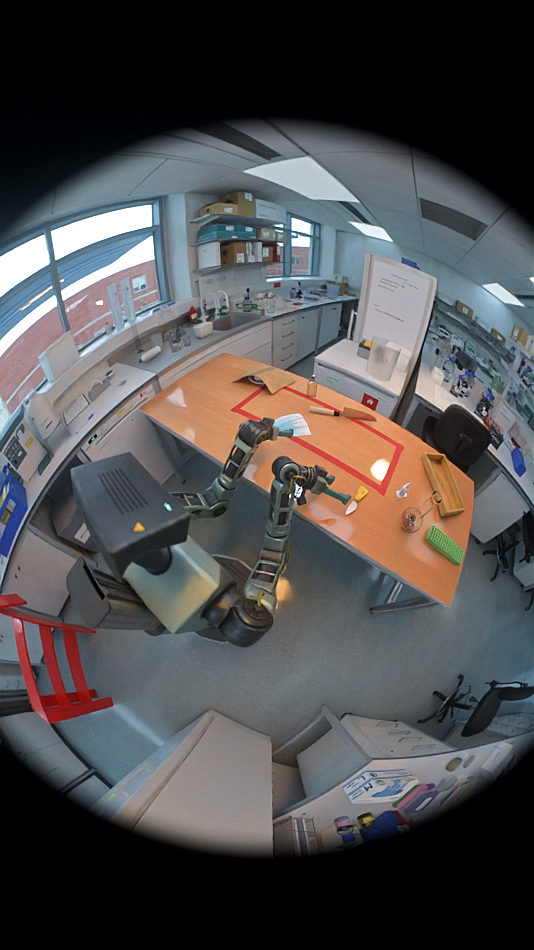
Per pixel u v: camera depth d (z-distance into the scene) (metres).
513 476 0.762
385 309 1.096
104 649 1.013
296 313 1.922
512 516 0.923
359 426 1.005
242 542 1.549
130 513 0.250
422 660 0.984
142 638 1.139
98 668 0.885
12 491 0.521
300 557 1.494
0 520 0.424
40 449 0.766
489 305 1.015
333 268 2.687
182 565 0.434
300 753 0.564
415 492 0.825
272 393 1.119
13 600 0.365
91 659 0.915
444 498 0.796
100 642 1.039
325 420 1.018
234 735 0.623
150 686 0.920
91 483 0.254
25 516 0.627
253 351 1.757
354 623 1.240
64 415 1.022
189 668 1.062
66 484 1.425
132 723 0.612
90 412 0.989
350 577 1.410
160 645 1.132
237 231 0.869
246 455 0.710
